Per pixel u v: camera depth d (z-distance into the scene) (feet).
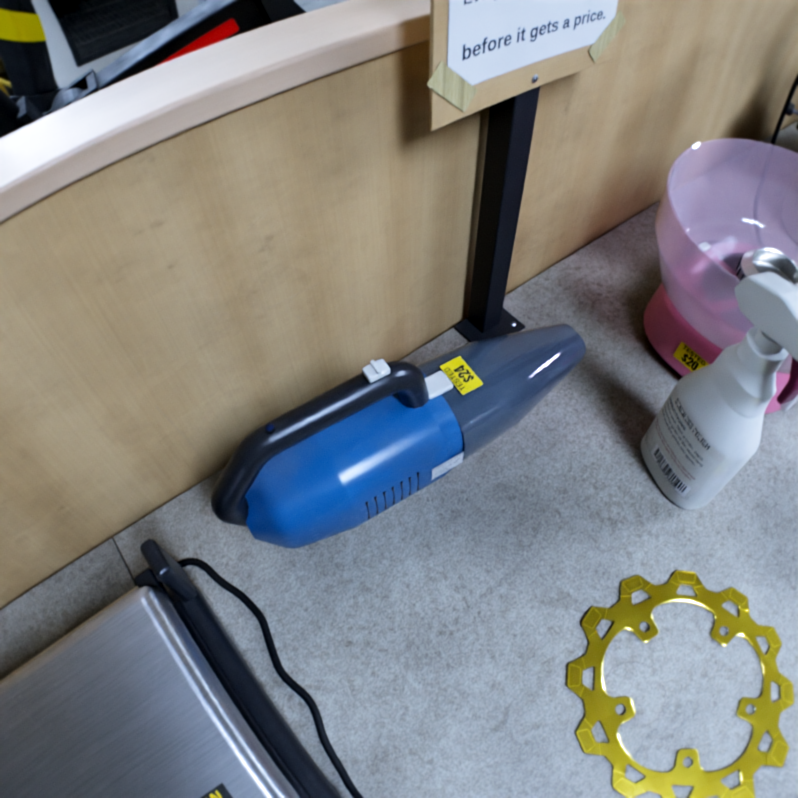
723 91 2.560
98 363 1.440
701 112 2.563
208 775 1.187
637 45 1.929
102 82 1.795
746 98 2.770
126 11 8.963
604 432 2.096
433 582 1.797
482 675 1.647
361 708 1.601
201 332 1.591
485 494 1.961
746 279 1.400
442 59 1.288
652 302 2.273
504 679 1.641
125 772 1.178
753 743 1.489
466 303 2.382
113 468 1.722
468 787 1.481
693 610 1.737
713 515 1.911
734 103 2.720
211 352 1.664
